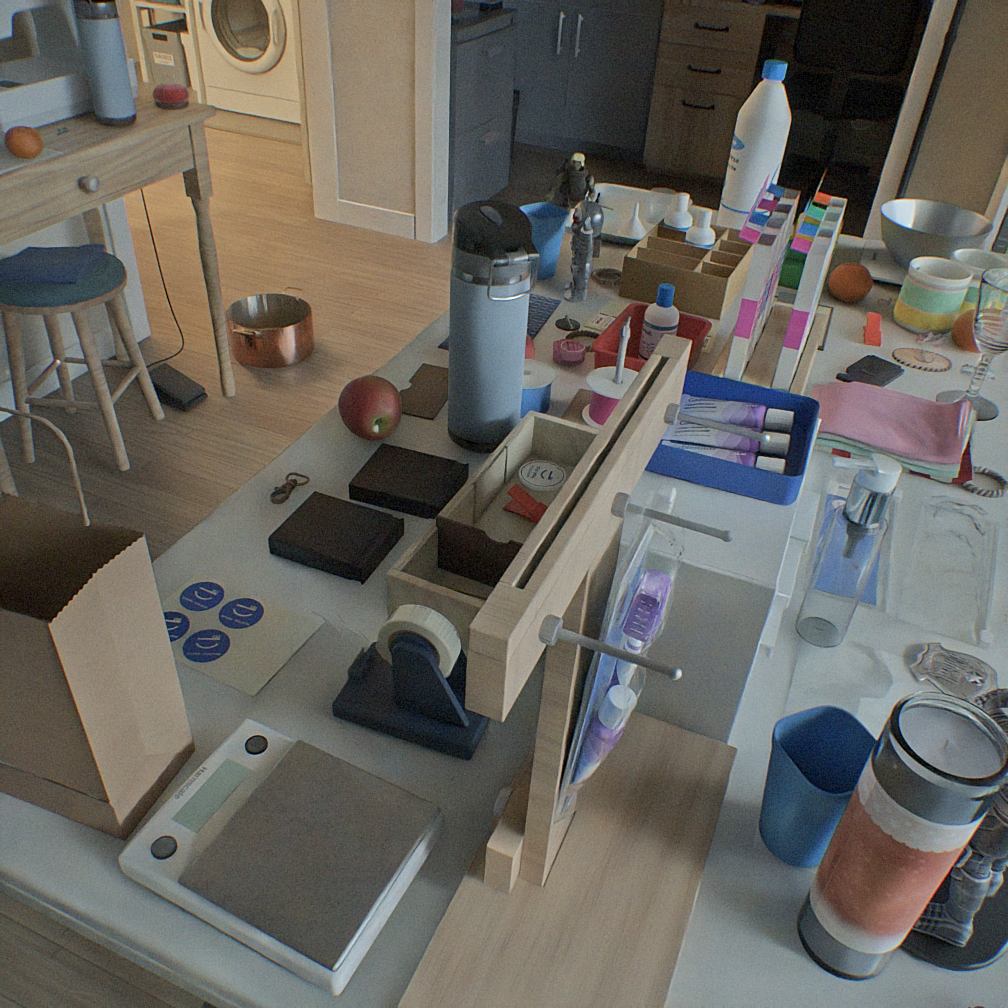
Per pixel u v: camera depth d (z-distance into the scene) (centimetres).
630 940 55.5
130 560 54.4
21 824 61.8
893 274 142.7
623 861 59.7
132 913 57.3
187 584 81.0
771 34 392.2
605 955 54.7
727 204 155.9
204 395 244.8
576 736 53.2
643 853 60.2
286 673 73.6
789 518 65.3
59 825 61.9
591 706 48.8
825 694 74.7
